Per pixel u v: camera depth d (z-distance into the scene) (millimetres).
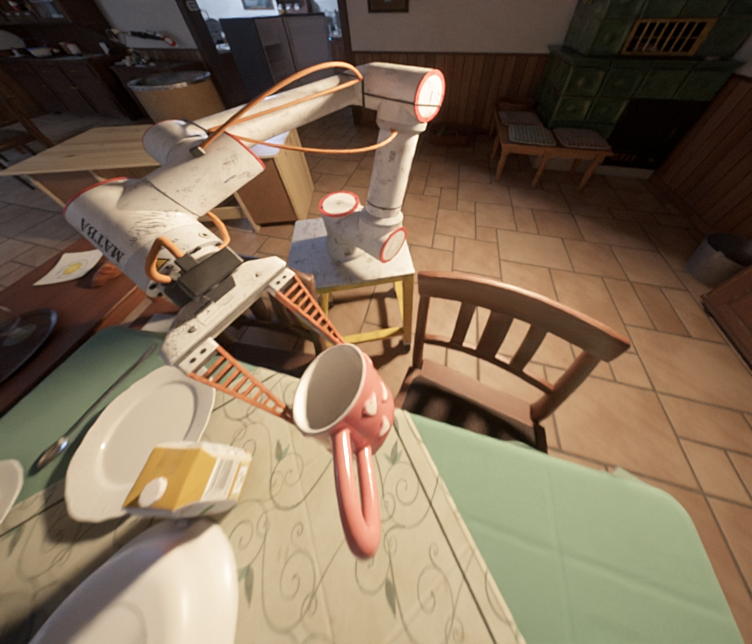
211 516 395
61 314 708
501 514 391
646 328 1252
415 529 381
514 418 680
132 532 384
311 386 246
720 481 854
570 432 958
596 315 1306
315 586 345
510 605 332
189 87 2121
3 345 642
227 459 369
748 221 1487
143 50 3417
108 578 311
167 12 3012
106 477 426
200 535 369
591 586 342
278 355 814
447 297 596
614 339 466
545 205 2005
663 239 1702
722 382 1071
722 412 994
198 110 2230
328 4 5068
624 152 2133
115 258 255
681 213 1900
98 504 397
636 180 2250
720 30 1631
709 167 1752
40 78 3500
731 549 750
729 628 317
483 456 441
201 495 322
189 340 232
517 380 1091
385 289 1449
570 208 1972
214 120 400
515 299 537
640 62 1717
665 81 1783
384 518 390
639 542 368
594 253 1621
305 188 1991
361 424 207
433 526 383
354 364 265
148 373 552
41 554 370
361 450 210
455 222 1874
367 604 334
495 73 2618
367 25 2613
